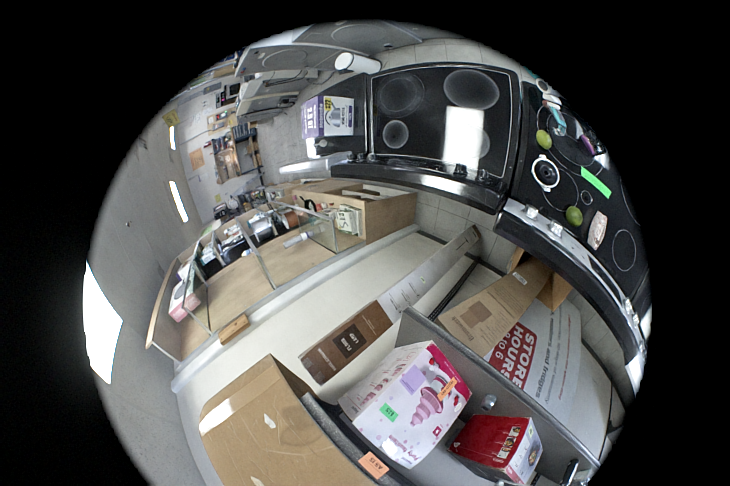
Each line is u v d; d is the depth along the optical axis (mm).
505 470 185
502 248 1199
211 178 3154
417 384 399
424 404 385
